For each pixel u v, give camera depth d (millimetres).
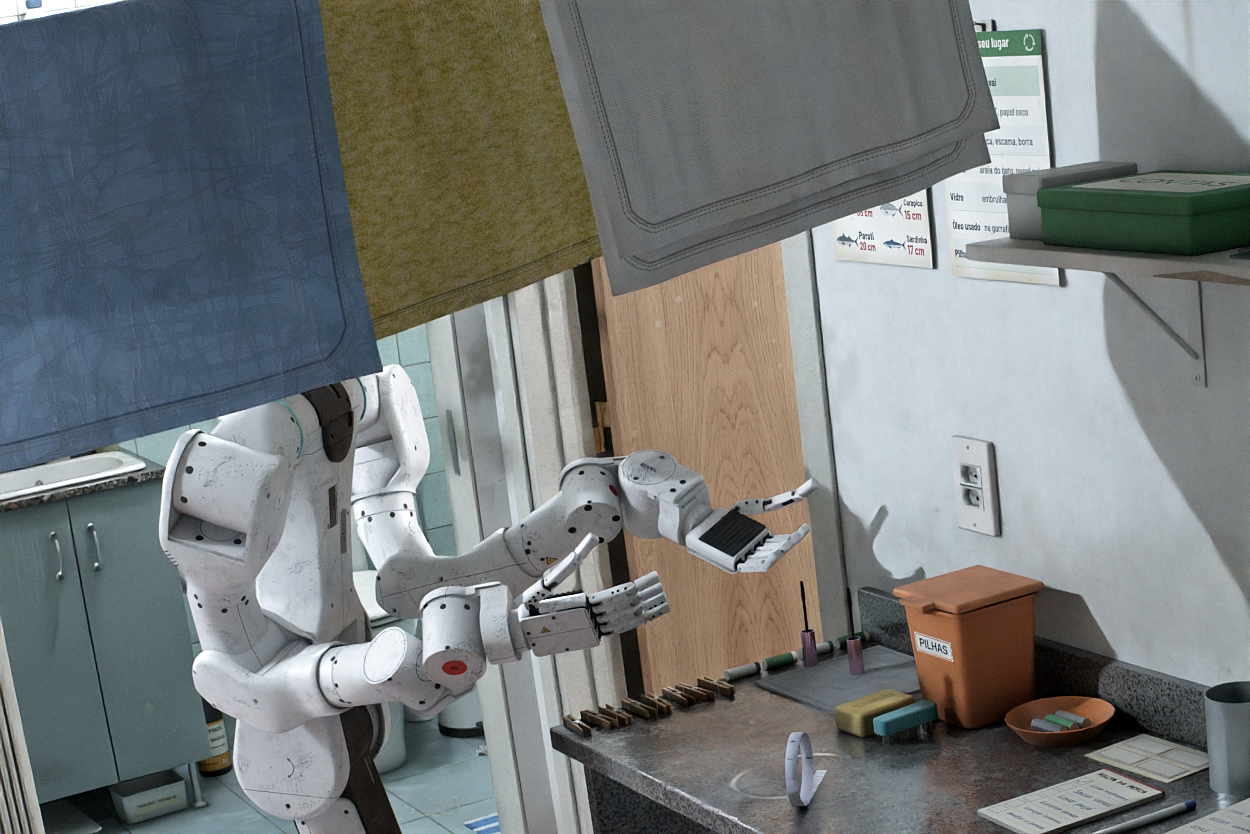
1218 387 2431
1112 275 2353
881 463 2997
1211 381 2438
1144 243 2179
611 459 3018
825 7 2064
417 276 2273
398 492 3071
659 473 2973
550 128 2343
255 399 1773
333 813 2945
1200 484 2488
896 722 2645
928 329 2845
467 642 2611
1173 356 2480
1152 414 2529
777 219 2091
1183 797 2409
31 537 4871
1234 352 2399
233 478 2622
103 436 1699
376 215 2231
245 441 2676
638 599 2652
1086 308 2584
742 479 4099
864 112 2104
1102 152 2503
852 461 3054
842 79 2087
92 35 1650
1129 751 2556
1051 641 2766
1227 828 2288
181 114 1702
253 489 2621
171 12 1690
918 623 2701
